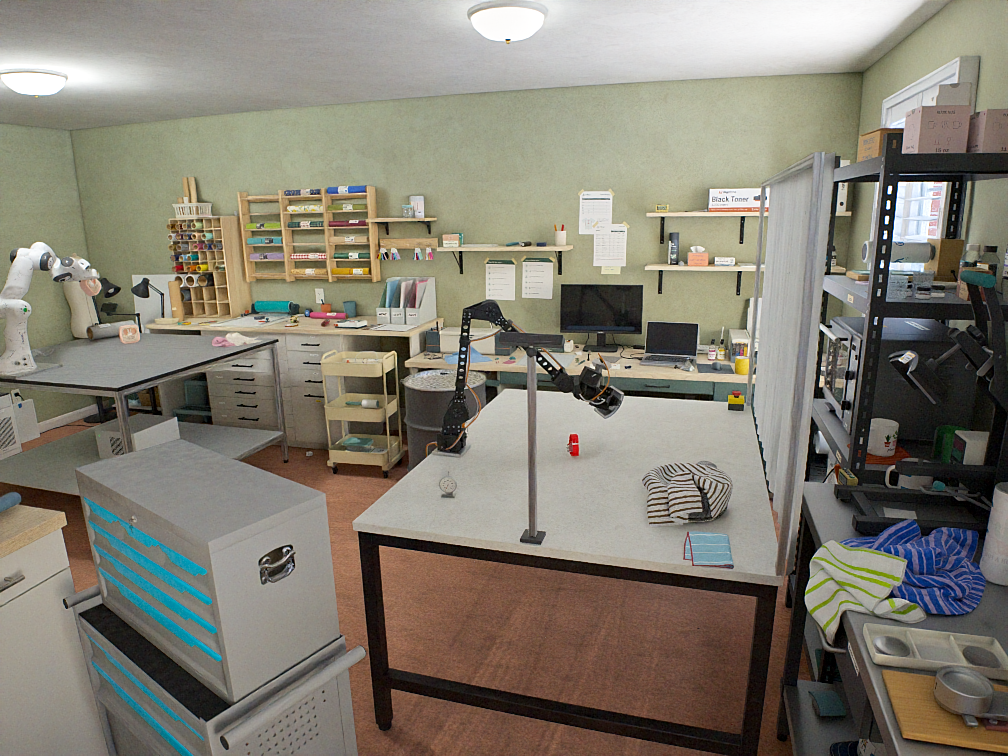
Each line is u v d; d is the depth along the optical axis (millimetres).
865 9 2556
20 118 4619
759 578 1612
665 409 2976
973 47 2208
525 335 1672
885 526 1521
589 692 2289
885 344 1958
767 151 3989
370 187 4660
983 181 2119
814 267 1404
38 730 1633
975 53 2191
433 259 4750
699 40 3074
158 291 5437
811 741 1758
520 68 3654
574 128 4263
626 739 2072
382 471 4340
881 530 1526
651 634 2602
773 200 2575
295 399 4658
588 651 2509
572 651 2512
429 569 3124
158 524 1254
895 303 1712
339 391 4384
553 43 3116
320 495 1329
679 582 1689
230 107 4633
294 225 4879
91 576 3075
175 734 1312
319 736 1402
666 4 2527
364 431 4836
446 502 2058
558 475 2253
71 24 2517
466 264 4692
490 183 4502
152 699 1337
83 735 1770
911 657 1104
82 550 3324
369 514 1983
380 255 4775
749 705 1717
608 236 4376
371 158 4686
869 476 1839
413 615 2761
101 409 5271
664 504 1887
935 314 1692
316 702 1383
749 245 4153
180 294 4929
